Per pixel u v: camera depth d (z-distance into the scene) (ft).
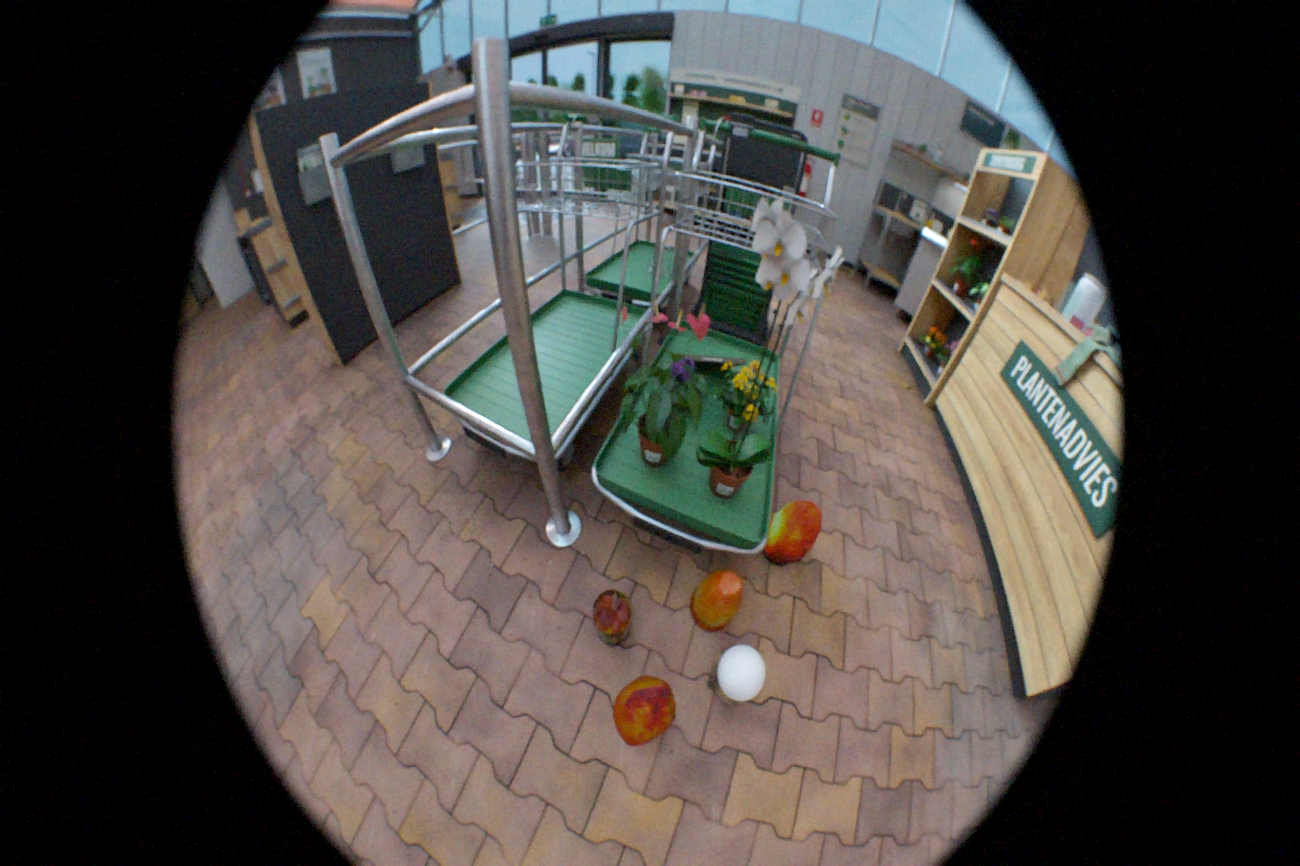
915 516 3.322
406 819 1.081
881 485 3.666
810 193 10.734
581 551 2.868
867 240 10.680
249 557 1.849
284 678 1.327
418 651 1.977
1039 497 2.032
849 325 7.222
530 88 0.967
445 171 8.668
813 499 3.467
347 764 1.160
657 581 2.739
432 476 3.191
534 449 2.131
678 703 2.043
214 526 1.816
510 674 2.044
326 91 7.604
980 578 2.614
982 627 2.180
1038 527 1.941
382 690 1.665
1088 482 1.310
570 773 1.620
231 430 2.913
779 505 3.389
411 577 2.390
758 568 2.871
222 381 3.734
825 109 8.478
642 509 3.245
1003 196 3.385
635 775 1.659
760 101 9.226
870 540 3.091
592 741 1.801
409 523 2.753
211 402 3.218
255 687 1.112
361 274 1.899
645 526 2.509
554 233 10.046
